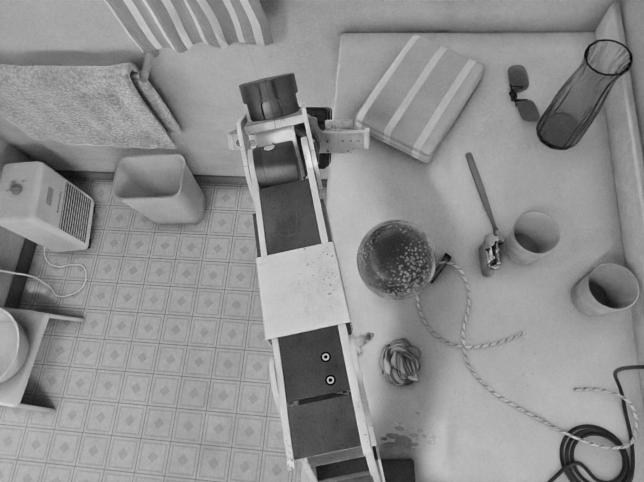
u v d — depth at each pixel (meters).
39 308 1.705
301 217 0.432
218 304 1.649
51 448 1.539
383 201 0.877
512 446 0.723
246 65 1.152
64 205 1.613
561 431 0.717
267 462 1.466
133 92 1.119
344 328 0.375
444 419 0.744
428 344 0.784
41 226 1.510
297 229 0.426
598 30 0.938
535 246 0.819
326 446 0.337
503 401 0.745
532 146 0.886
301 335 0.379
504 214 0.847
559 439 0.720
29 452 1.541
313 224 0.427
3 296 1.650
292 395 0.358
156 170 1.639
